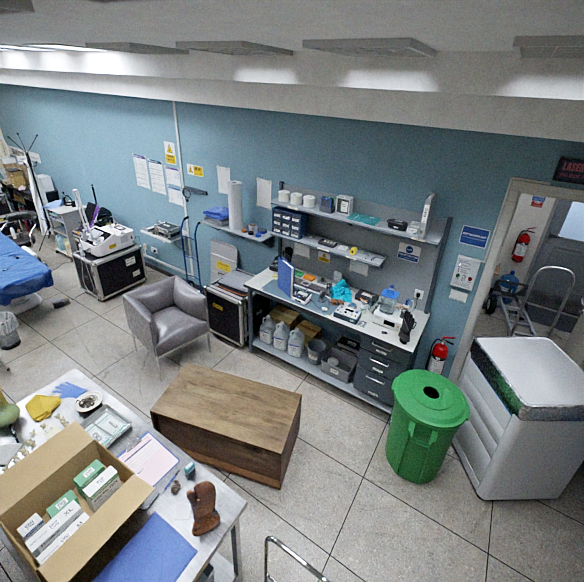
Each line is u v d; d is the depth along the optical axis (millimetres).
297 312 4318
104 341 4258
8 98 6485
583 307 5143
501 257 5483
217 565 2138
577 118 2021
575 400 2360
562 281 5165
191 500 1531
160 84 3710
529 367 2626
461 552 2481
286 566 2362
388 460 3030
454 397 2702
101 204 6062
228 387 3086
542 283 5322
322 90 2779
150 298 3896
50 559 1377
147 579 1499
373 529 2585
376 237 3398
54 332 4359
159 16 1377
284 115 3496
